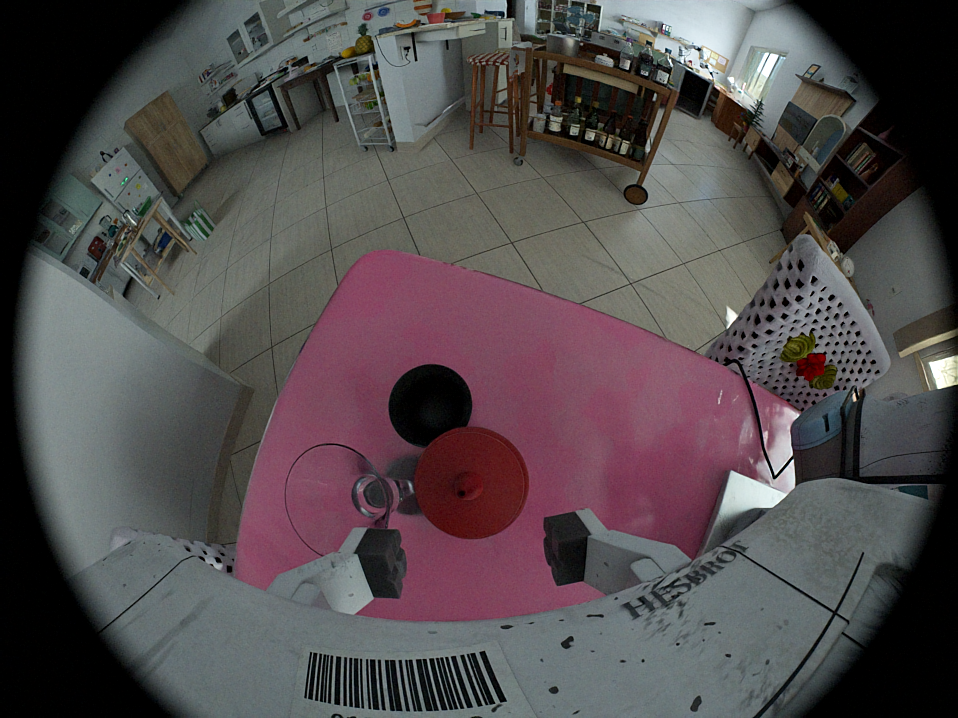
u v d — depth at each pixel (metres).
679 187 1.550
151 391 0.506
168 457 0.595
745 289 1.268
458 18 0.962
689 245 1.355
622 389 0.304
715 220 1.455
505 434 0.297
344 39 1.208
